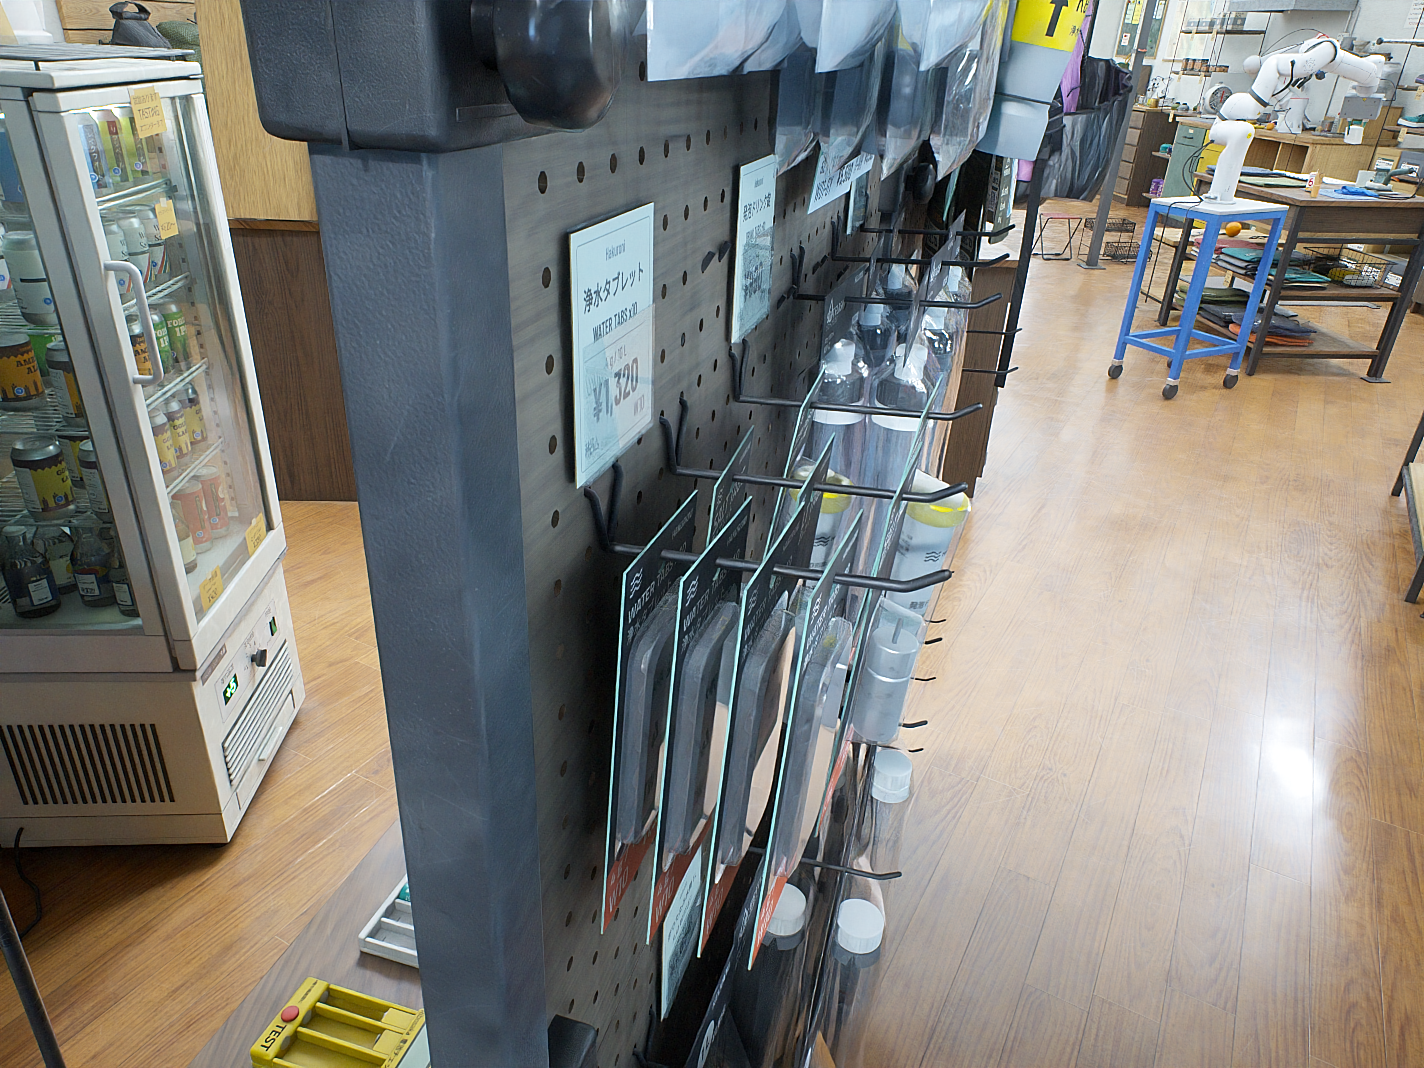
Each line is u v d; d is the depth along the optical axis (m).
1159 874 1.865
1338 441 3.984
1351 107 4.274
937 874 1.840
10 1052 1.476
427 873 0.287
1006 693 2.359
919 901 1.781
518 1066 0.326
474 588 0.239
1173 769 2.136
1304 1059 1.542
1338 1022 1.603
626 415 0.344
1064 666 2.472
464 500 0.227
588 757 0.379
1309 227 4.475
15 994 1.559
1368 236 4.508
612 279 0.311
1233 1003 1.624
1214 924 1.766
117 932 1.665
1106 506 3.344
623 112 0.308
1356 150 6.791
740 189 0.436
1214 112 8.413
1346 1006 1.631
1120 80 1.625
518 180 0.251
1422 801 2.083
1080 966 1.672
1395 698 2.409
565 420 0.304
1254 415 4.234
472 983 0.303
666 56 0.335
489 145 0.211
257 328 2.892
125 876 1.770
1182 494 3.457
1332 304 6.119
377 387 0.220
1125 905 1.794
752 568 0.337
